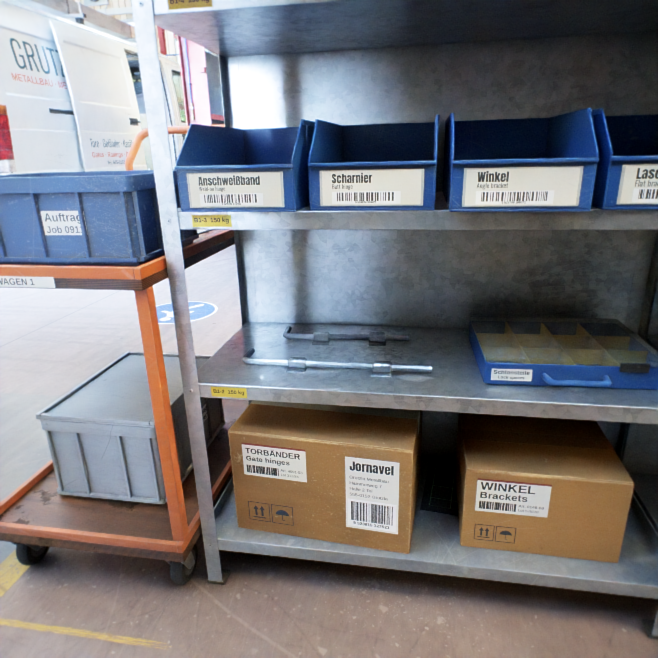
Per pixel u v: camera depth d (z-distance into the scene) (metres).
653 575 1.030
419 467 1.310
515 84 1.103
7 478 1.617
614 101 1.082
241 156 1.175
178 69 7.549
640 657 1.003
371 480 1.058
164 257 0.962
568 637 1.047
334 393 0.984
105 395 1.291
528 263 1.222
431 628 1.075
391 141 1.139
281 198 0.863
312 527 1.137
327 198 0.861
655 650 1.016
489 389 0.970
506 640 1.044
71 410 1.219
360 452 1.042
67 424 1.182
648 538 1.127
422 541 1.135
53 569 1.255
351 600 1.147
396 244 1.261
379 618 1.101
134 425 1.150
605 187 0.779
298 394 0.998
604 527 1.038
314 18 0.859
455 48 1.100
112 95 5.709
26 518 1.196
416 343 1.209
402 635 1.061
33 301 3.613
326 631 1.074
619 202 0.781
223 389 1.022
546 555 1.087
